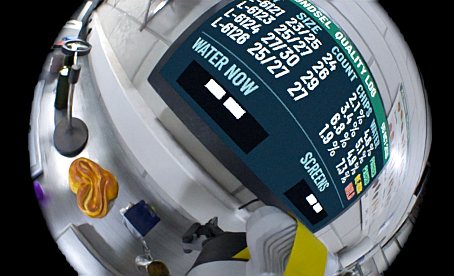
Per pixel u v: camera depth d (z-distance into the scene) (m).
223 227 0.234
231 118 0.132
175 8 0.157
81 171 0.113
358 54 0.072
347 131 0.109
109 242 0.099
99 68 0.181
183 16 0.166
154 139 0.198
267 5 0.082
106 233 0.108
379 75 0.110
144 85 0.227
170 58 0.122
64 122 0.100
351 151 0.114
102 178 0.160
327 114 0.111
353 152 0.113
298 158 0.131
